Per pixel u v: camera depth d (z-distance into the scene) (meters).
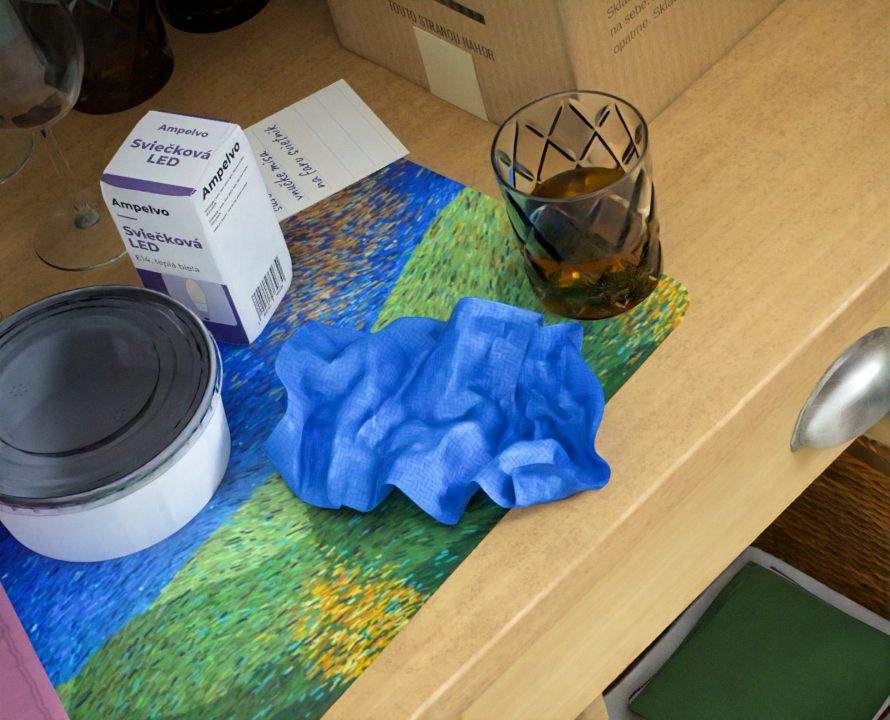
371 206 1.286
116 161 1.161
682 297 1.210
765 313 1.198
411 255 1.256
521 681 1.170
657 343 1.191
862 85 1.301
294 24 1.402
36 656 1.109
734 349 1.184
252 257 1.204
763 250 1.227
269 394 1.203
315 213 1.288
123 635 1.113
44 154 1.354
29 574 1.145
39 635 1.119
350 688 1.078
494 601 1.100
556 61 1.223
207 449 1.140
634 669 2.061
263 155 1.325
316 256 1.265
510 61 1.255
